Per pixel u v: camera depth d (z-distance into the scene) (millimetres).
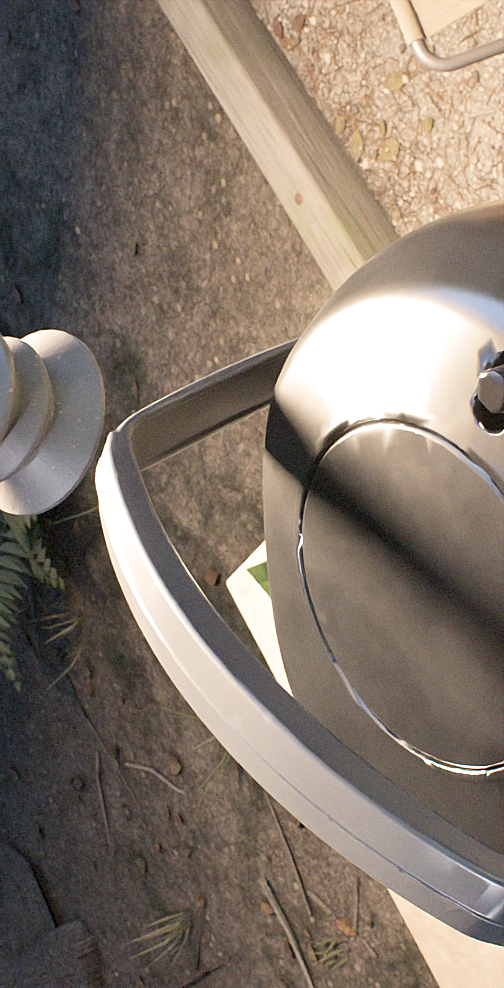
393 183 2011
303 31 2089
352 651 281
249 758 221
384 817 201
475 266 236
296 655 309
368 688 280
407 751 275
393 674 269
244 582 921
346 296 264
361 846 207
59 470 149
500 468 227
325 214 2010
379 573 263
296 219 2076
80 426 148
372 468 256
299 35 2101
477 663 245
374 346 251
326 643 291
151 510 251
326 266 2045
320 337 268
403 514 251
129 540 246
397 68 1932
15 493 152
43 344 154
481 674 245
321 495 274
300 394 277
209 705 225
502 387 220
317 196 2014
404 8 1343
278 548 300
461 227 251
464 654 247
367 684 280
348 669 285
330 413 266
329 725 307
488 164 1829
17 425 144
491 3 1738
